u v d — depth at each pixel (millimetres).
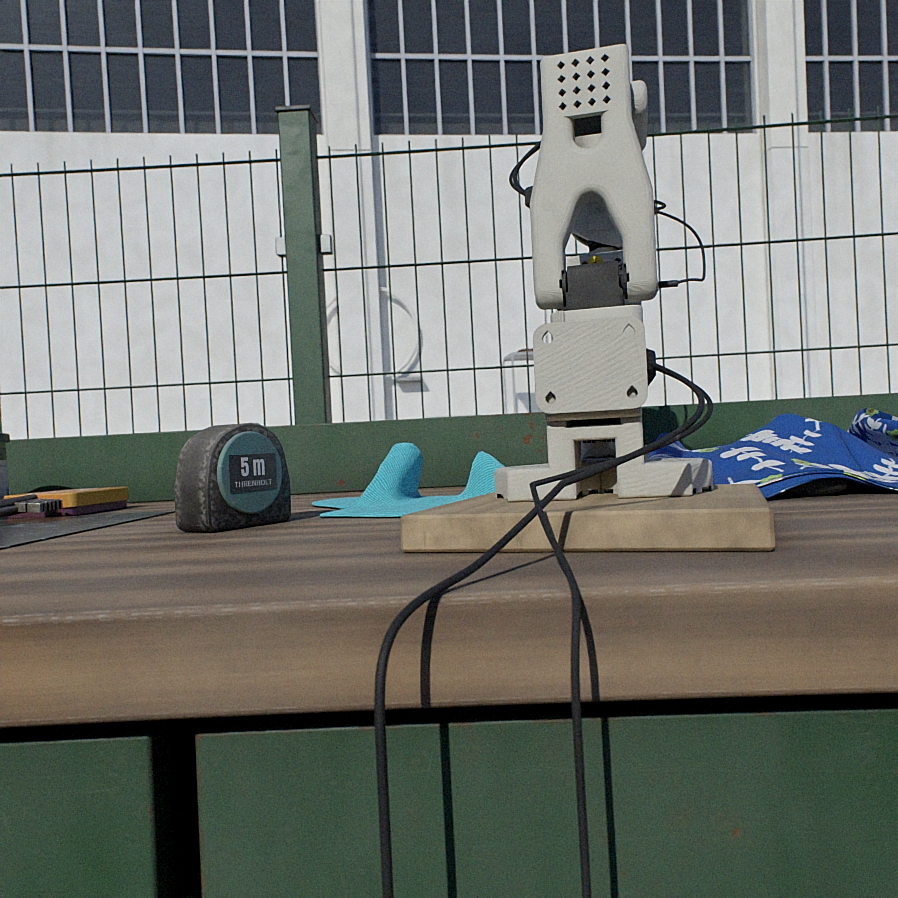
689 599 234
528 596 237
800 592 233
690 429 331
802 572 245
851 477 506
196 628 240
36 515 712
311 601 240
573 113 446
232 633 240
